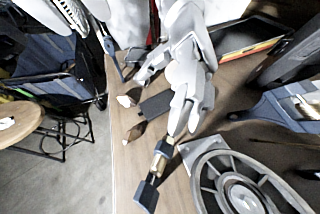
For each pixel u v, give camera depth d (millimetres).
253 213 148
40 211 920
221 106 272
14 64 1885
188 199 185
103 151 1093
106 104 1400
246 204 146
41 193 972
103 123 1257
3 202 977
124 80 327
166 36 1269
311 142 225
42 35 1246
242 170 176
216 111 266
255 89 292
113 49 248
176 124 101
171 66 359
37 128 731
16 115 707
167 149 124
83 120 1295
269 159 211
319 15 218
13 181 1039
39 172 1050
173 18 143
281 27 351
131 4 389
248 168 177
